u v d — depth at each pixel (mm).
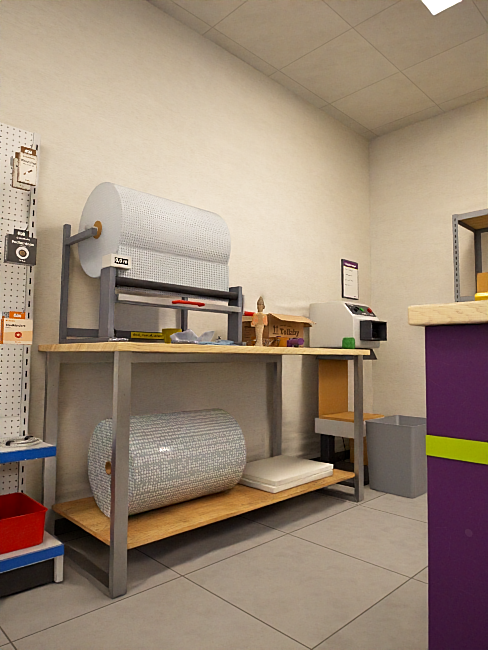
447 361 898
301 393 3317
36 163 1850
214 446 2014
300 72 3180
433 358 918
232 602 1503
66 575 1673
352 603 1500
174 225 2022
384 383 3922
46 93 2117
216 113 2866
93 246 2007
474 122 3498
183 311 2560
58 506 1965
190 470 1906
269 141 3206
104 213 1951
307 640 1299
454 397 884
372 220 4097
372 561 1815
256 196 3085
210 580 1653
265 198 3147
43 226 2082
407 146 3891
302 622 1389
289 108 3382
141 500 1769
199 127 2763
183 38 2707
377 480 2785
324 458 3264
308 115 3543
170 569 1736
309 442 3355
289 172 3344
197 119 2755
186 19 2676
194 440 1960
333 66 3108
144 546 1945
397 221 3921
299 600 1518
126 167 2399
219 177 2858
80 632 1323
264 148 3165
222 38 2839
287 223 3299
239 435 2138
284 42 2872
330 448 3265
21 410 1920
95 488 1940
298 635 1323
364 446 3476
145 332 2373
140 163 2460
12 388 1908
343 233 3801
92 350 1651
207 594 1553
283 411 3171
